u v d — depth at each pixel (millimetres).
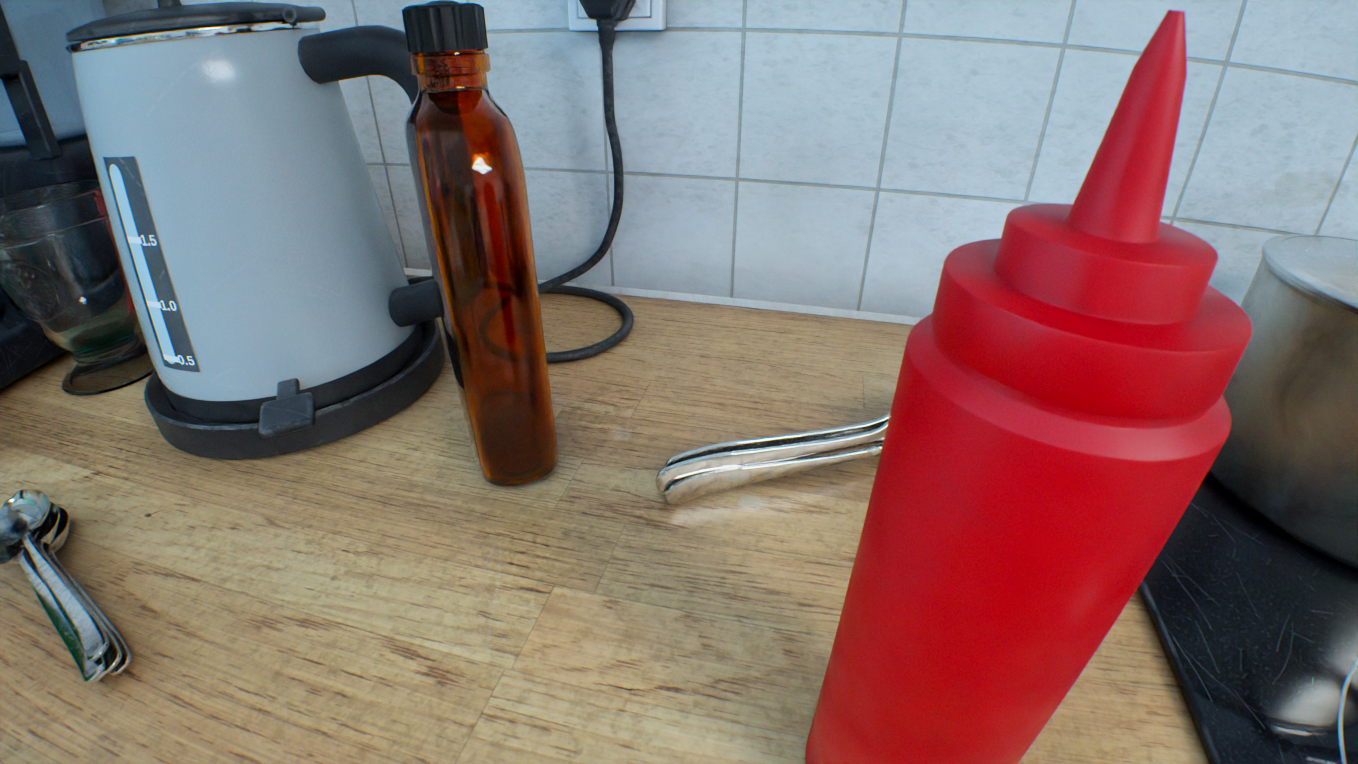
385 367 358
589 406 369
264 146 276
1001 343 89
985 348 92
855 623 139
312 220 302
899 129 400
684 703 209
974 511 99
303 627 232
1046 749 190
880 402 373
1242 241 378
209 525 279
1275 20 311
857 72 388
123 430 344
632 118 438
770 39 390
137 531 273
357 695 208
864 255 451
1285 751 176
